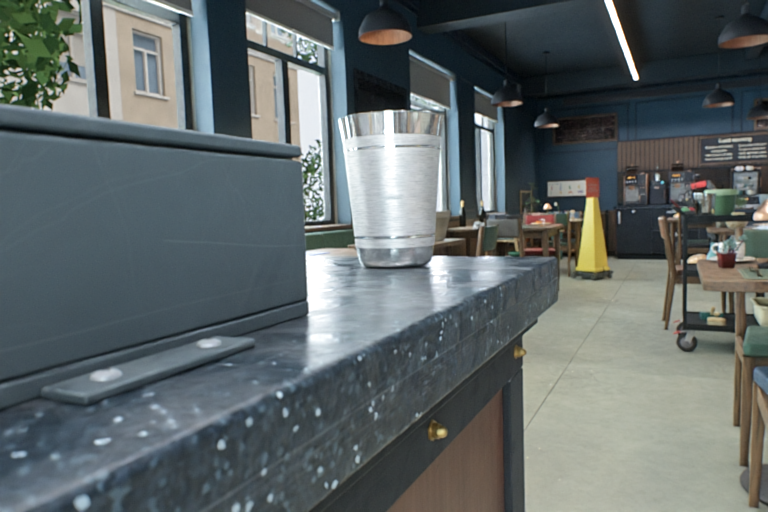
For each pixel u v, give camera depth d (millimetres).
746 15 4156
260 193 213
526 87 9954
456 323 253
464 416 322
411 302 265
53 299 143
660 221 4582
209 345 176
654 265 9026
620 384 3236
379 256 412
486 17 5766
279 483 141
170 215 176
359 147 405
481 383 349
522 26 7110
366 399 180
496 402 397
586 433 2568
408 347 208
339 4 4655
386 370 192
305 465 151
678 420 2681
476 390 341
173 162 177
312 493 154
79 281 149
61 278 145
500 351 344
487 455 379
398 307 253
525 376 3448
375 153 400
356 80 4894
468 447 345
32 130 140
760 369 1839
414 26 5972
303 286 238
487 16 5737
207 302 190
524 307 364
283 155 227
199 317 186
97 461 103
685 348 3870
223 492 123
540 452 2388
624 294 6336
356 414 174
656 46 8254
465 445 340
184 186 181
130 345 163
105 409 131
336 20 4699
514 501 419
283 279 226
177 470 112
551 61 8917
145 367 155
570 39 7750
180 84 3402
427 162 408
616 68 9325
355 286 327
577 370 3534
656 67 9079
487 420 379
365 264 424
